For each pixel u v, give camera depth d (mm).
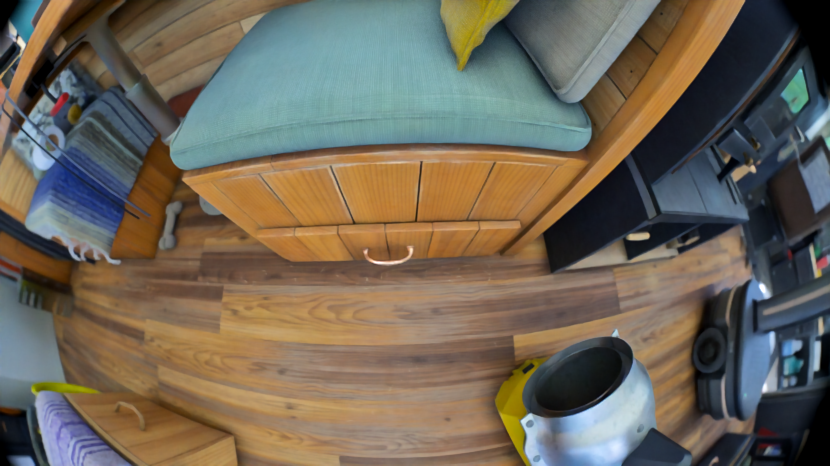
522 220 471
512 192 371
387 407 530
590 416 216
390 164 305
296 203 383
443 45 274
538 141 259
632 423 185
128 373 499
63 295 493
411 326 603
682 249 579
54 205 226
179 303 611
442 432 503
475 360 568
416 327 602
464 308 616
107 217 432
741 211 278
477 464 464
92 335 526
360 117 240
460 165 309
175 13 318
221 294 627
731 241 660
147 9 254
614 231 390
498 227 459
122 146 460
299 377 553
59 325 500
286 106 238
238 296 626
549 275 642
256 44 309
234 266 658
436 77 248
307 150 288
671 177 296
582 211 494
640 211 318
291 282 643
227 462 365
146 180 610
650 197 291
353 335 595
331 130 247
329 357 574
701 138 166
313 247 524
